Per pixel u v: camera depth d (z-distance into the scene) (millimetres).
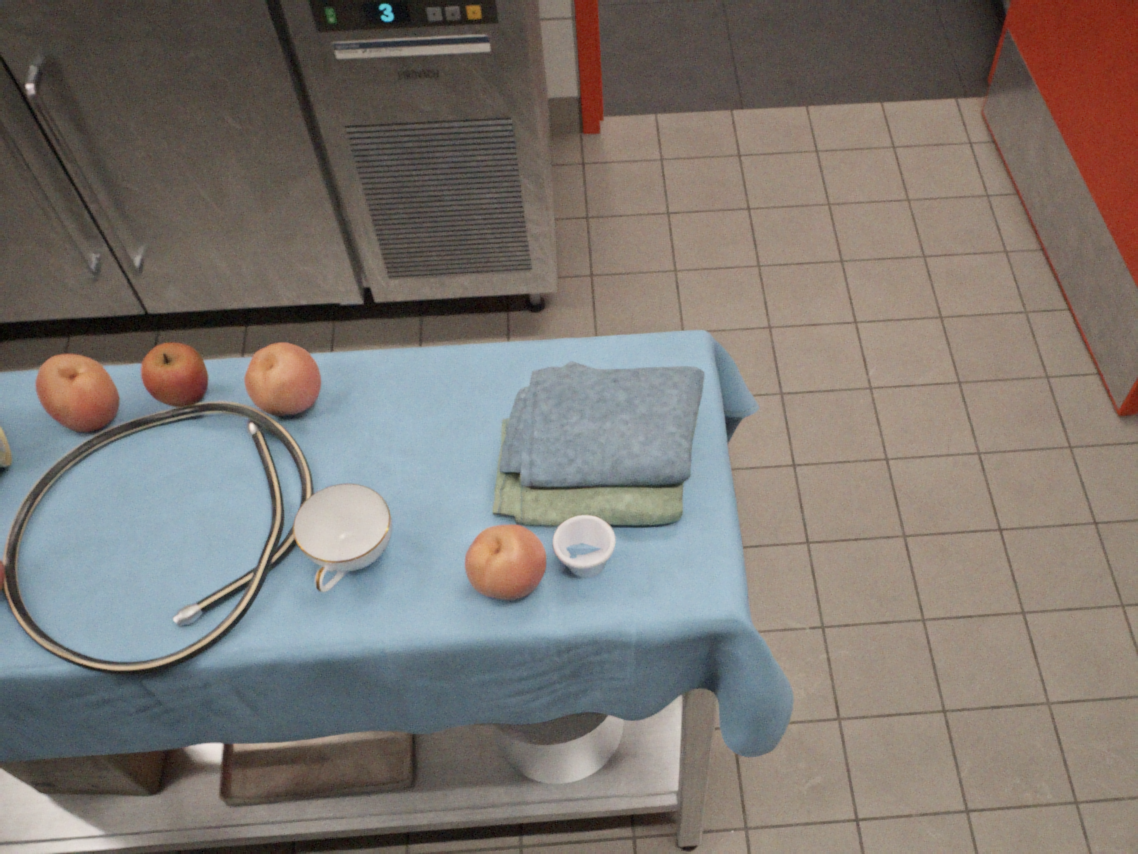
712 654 1158
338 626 1071
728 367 1320
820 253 2558
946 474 2256
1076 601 2113
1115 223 2227
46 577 1096
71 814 1690
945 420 2323
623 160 2709
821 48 2924
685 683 1232
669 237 2581
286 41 1830
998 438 2301
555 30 2512
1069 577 2139
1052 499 2227
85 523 1128
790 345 2422
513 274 2248
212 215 2057
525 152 1993
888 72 2877
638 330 2441
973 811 1910
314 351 2407
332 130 1920
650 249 2562
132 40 1747
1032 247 2571
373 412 1200
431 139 1950
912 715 1996
